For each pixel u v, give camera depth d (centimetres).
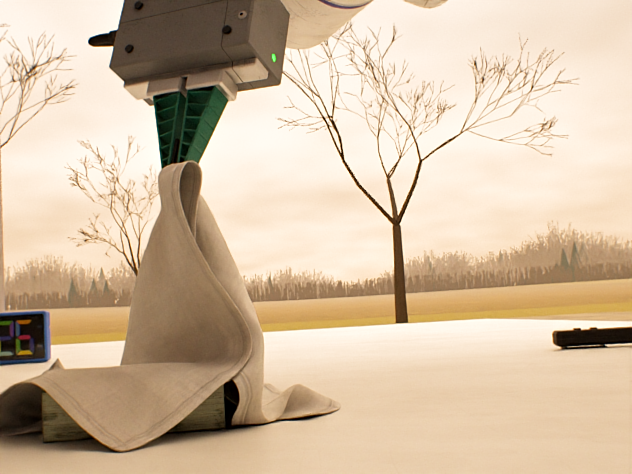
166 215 50.6
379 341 135.0
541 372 71.0
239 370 47.0
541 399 53.6
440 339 131.4
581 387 58.9
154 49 56.0
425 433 42.8
